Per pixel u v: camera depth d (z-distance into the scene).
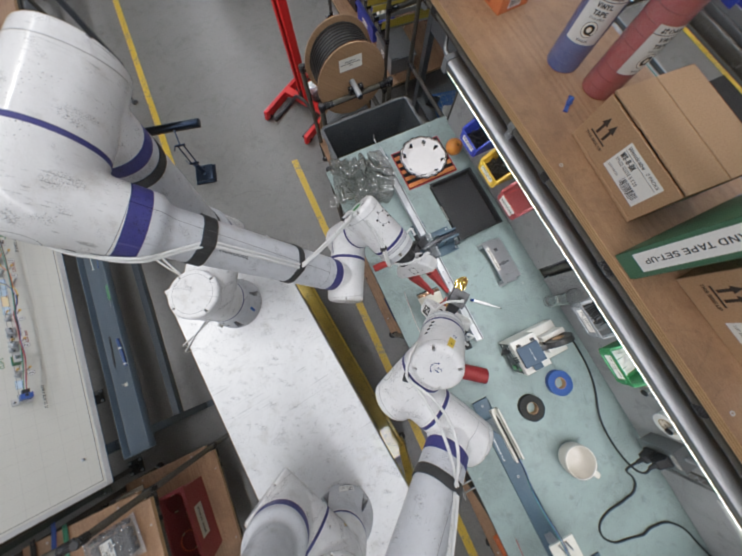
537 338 0.946
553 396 0.992
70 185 0.315
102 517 1.066
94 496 1.626
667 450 0.808
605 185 0.509
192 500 1.360
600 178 0.513
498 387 0.999
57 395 1.016
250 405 1.015
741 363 0.440
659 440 0.858
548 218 0.579
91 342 1.908
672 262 0.403
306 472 0.968
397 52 1.998
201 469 1.499
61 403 1.014
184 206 0.593
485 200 1.145
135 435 1.129
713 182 0.402
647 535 0.899
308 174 2.189
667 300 0.467
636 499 0.922
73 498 0.935
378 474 0.966
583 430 0.968
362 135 1.567
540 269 1.112
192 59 2.438
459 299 0.642
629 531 0.902
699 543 0.885
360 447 0.985
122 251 0.371
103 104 0.351
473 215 1.141
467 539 1.655
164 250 0.409
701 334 0.454
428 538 0.403
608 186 0.505
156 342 1.599
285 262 0.561
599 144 0.493
